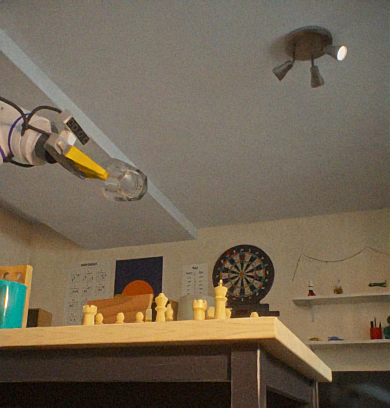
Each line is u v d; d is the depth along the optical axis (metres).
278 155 3.199
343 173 3.389
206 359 0.785
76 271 4.676
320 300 3.723
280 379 0.910
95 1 2.100
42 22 2.217
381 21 2.152
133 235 4.305
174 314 4.016
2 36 2.266
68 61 2.446
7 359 0.910
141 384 1.355
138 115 2.844
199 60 2.411
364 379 3.310
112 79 2.561
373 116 2.784
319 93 2.613
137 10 2.138
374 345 3.563
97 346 0.844
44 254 4.856
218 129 2.949
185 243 4.375
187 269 4.301
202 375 0.781
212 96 2.664
